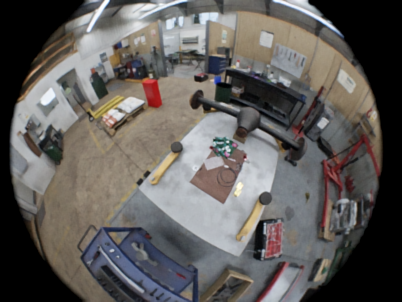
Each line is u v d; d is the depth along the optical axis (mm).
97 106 3124
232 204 757
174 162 967
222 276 743
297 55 1122
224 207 747
